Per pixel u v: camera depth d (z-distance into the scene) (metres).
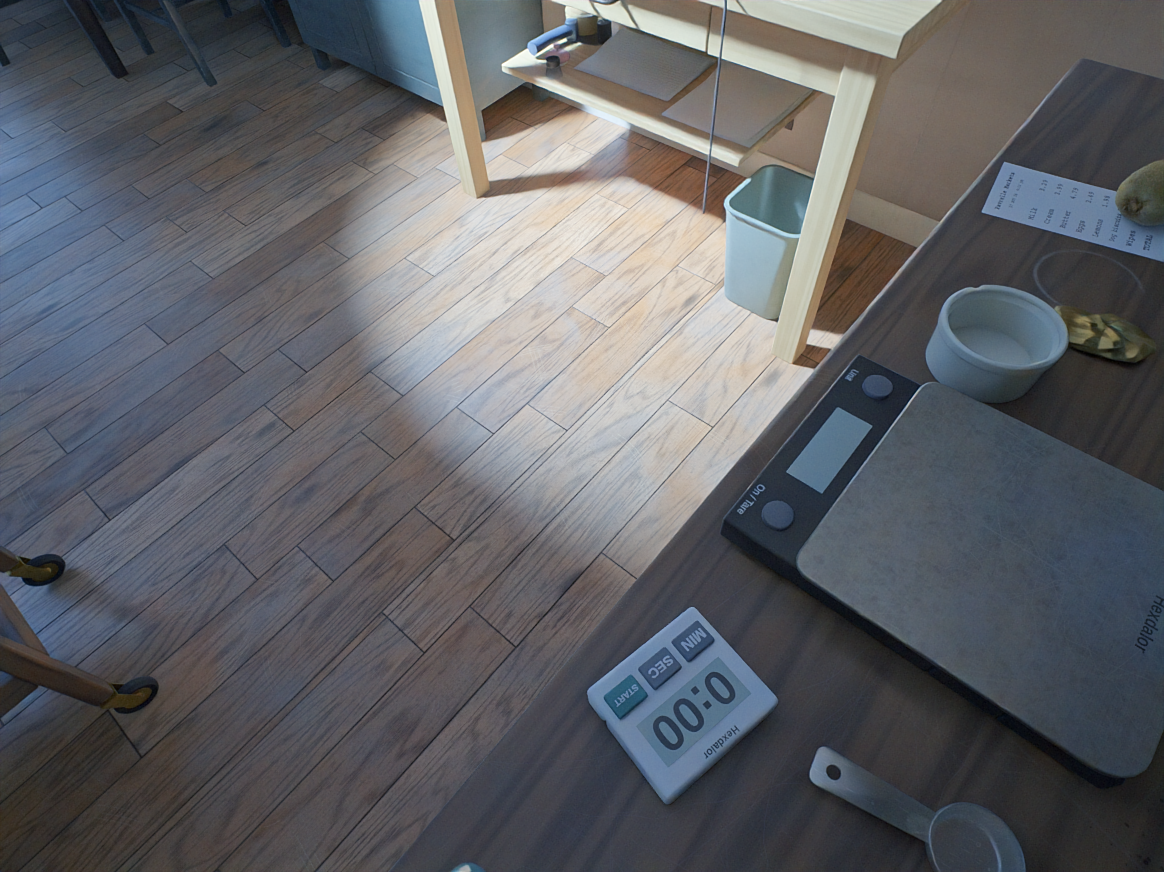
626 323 1.727
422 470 1.514
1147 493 0.380
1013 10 1.353
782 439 0.451
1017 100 1.451
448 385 1.649
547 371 1.654
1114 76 0.664
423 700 1.232
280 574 1.392
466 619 1.313
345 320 1.798
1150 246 0.529
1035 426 0.444
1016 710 0.321
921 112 1.595
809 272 1.398
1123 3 1.240
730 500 0.428
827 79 1.121
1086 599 0.349
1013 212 0.561
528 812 0.337
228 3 2.946
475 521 1.433
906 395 0.434
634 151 2.143
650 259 1.856
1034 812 0.323
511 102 2.351
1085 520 0.373
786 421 0.459
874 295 1.727
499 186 2.085
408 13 1.978
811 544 0.375
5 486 1.562
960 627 0.345
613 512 1.424
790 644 0.375
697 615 0.367
